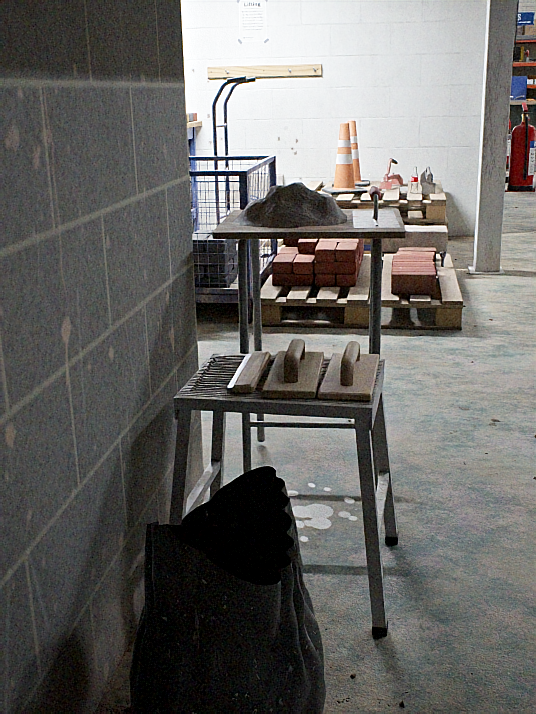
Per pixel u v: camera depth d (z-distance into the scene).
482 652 1.740
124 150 1.681
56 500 1.386
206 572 1.279
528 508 2.330
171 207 2.038
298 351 1.833
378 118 6.471
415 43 6.273
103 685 1.638
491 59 4.892
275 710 1.334
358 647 1.764
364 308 4.090
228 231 2.199
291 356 1.798
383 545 2.156
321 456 2.689
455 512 2.316
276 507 1.498
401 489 2.456
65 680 1.444
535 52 13.119
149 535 1.334
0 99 1.158
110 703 1.617
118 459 1.693
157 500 1.982
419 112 6.415
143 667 1.382
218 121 6.653
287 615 1.355
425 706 1.591
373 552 1.763
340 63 6.392
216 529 1.580
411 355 3.689
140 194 1.792
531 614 1.862
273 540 1.549
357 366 1.897
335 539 2.190
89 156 1.493
